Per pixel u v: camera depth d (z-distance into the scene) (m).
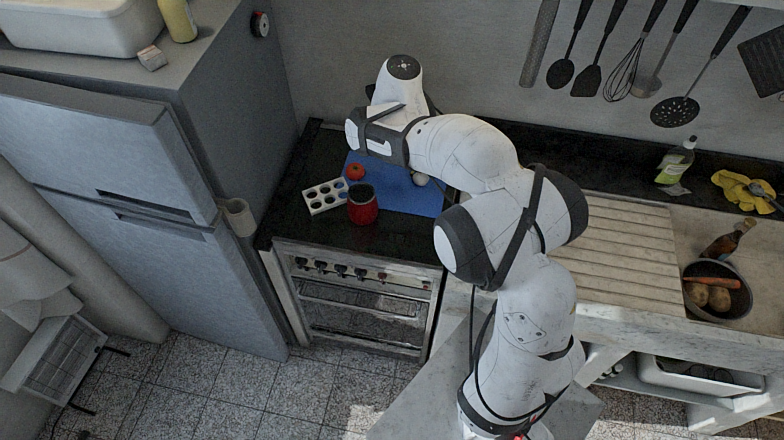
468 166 0.637
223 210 1.178
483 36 1.292
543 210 0.612
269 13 1.248
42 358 1.690
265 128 1.355
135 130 0.884
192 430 1.893
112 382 2.002
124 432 1.887
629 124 1.424
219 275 1.370
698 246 1.512
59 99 0.897
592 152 1.517
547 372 0.698
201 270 1.377
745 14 0.935
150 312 1.962
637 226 1.420
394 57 0.924
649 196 1.455
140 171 1.004
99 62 0.961
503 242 0.600
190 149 1.060
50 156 1.065
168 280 1.535
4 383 1.566
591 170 1.516
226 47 1.061
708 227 1.476
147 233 1.266
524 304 0.605
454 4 1.234
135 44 0.948
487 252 0.601
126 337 2.117
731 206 1.432
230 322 1.721
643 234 1.403
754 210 1.423
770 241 1.461
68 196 1.222
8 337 1.671
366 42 1.387
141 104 0.886
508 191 0.630
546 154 1.556
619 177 1.499
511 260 0.601
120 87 0.938
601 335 1.322
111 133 0.914
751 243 1.481
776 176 1.432
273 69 1.338
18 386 1.563
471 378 0.791
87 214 1.282
